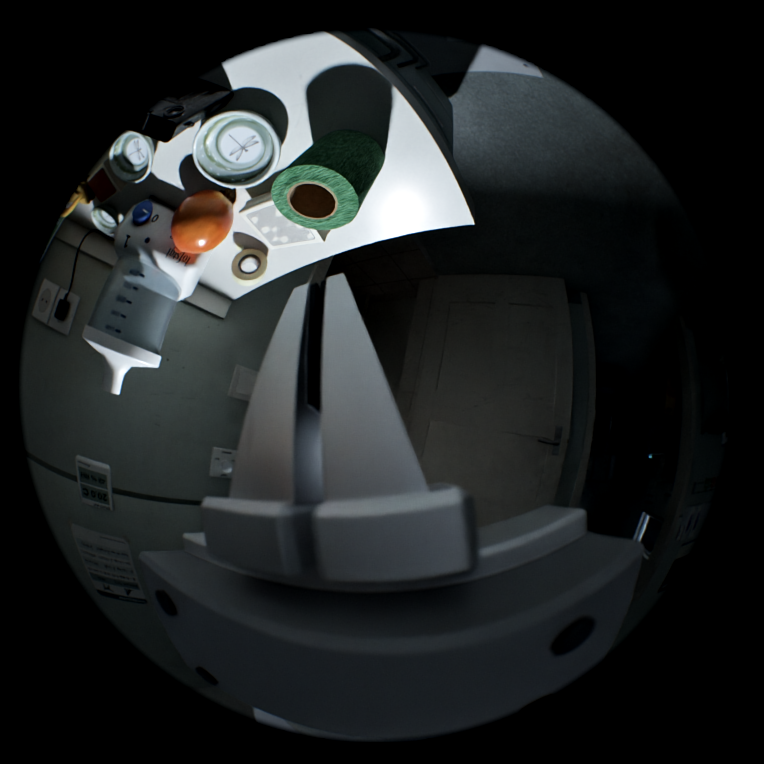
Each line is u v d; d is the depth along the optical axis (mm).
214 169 109
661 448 1125
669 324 627
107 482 211
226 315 490
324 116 81
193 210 128
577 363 1040
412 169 130
